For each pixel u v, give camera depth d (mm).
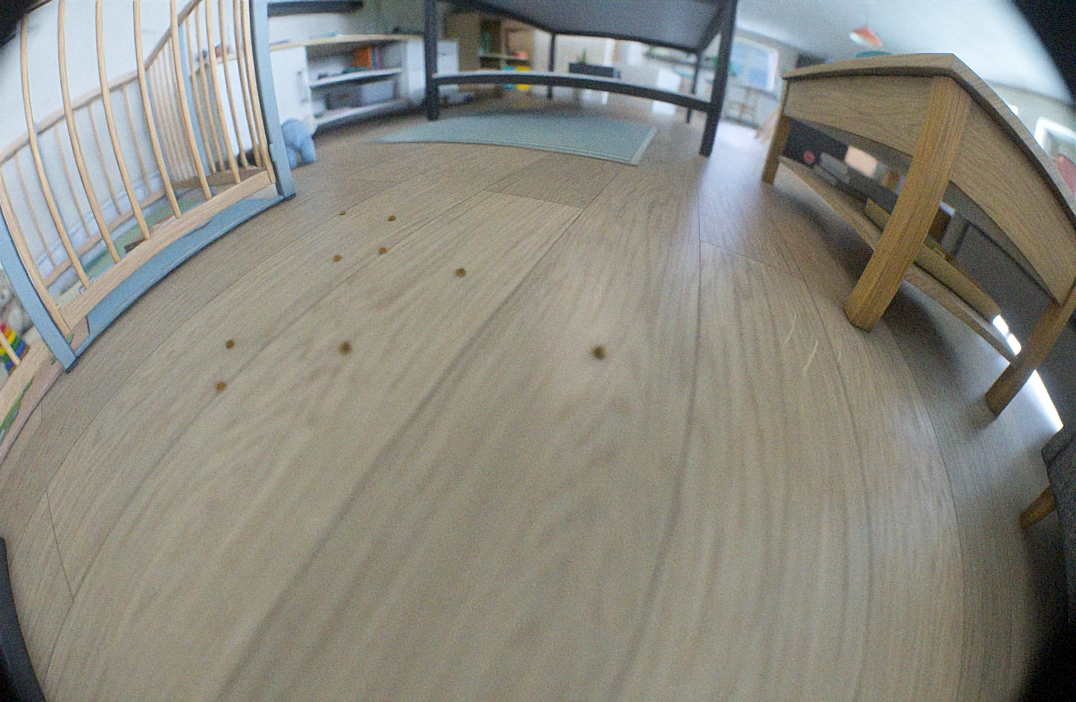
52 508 109
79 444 173
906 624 103
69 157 332
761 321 349
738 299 377
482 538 190
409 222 484
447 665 136
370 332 310
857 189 594
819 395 272
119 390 235
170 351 284
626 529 194
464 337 309
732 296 380
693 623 150
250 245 462
